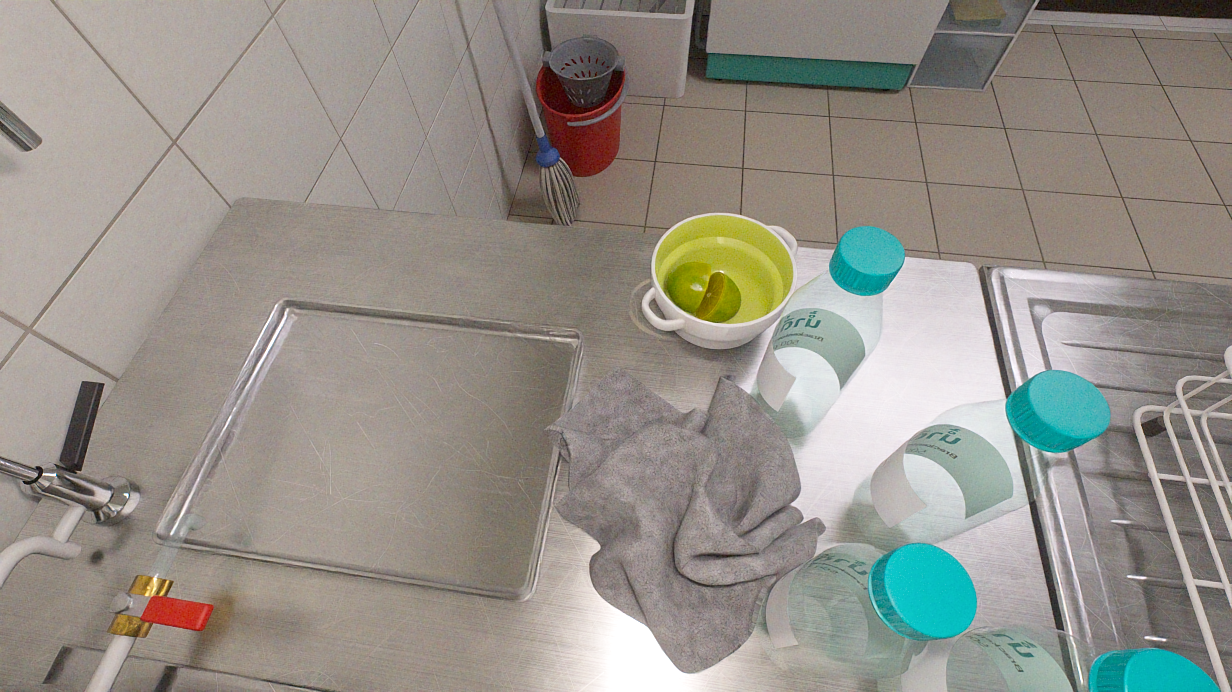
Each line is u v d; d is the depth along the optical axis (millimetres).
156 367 578
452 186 1382
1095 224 1747
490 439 523
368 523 488
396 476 508
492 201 1679
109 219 567
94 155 546
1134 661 229
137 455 530
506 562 469
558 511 471
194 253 670
